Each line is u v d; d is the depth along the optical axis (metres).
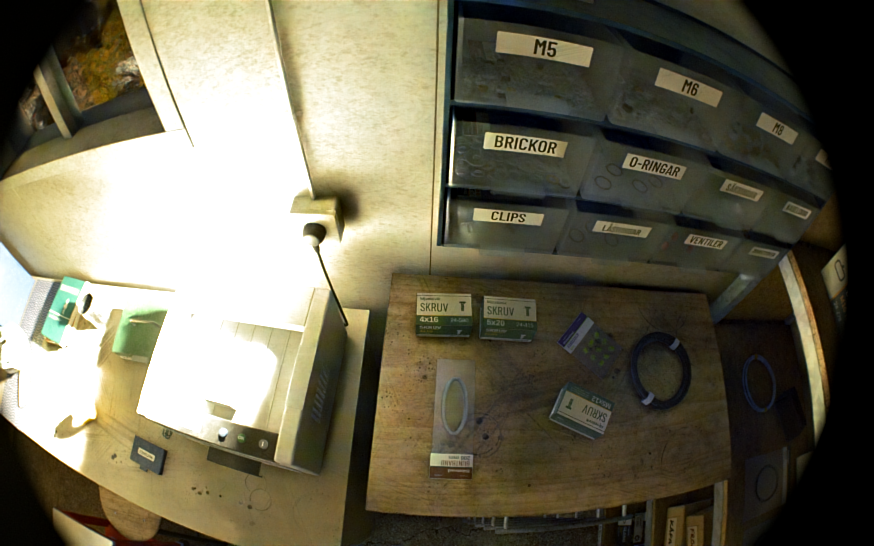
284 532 0.692
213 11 0.363
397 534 1.308
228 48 0.418
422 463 0.629
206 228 0.766
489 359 0.727
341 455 0.792
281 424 0.626
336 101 0.503
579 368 0.711
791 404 0.608
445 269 0.832
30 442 1.309
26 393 0.782
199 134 0.548
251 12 0.374
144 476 0.725
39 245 0.870
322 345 0.732
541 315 0.772
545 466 0.617
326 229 0.681
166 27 0.369
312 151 0.584
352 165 0.606
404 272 0.854
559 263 0.779
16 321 0.914
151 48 0.390
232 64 0.441
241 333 0.762
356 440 0.920
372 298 0.960
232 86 0.474
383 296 0.948
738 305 0.753
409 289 0.807
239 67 0.447
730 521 0.534
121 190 0.660
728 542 0.504
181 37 0.389
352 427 0.826
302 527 0.702
